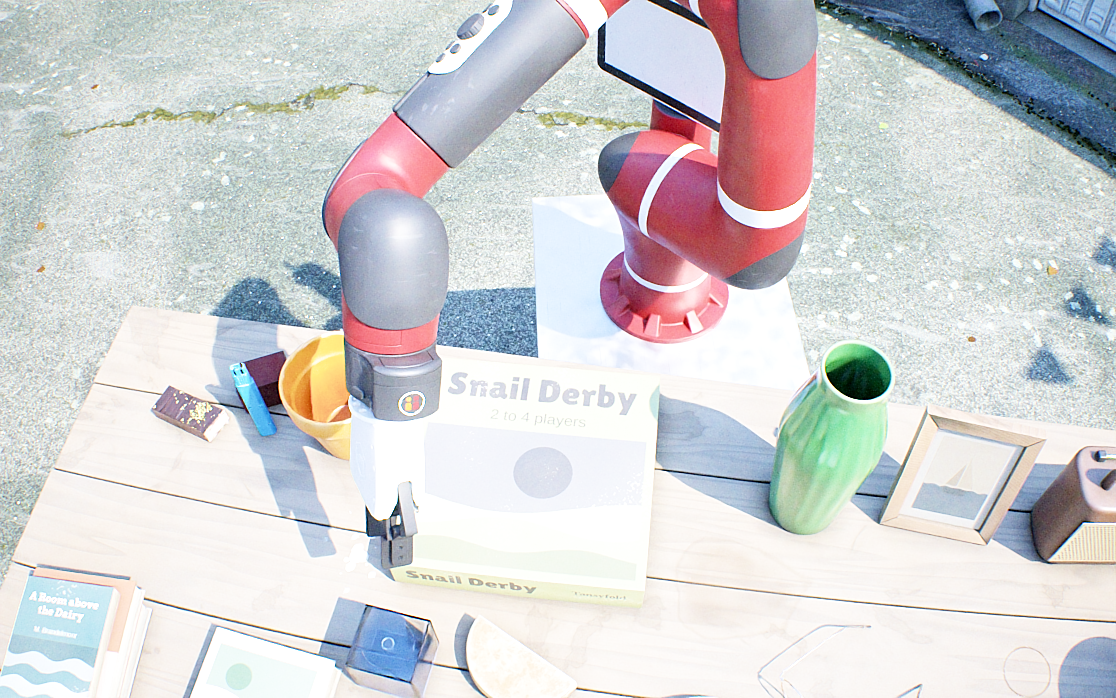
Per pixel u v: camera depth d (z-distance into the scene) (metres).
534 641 1.057
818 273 2.351
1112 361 2.156
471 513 1.090
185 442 1.230
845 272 2.352
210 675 0.999
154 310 1.373
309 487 1.186
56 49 3.145
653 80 1.174
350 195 0.816
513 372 1.209
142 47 3.095
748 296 1.505
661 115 1.189
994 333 2.221
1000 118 2.730
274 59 2.985
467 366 1.217
